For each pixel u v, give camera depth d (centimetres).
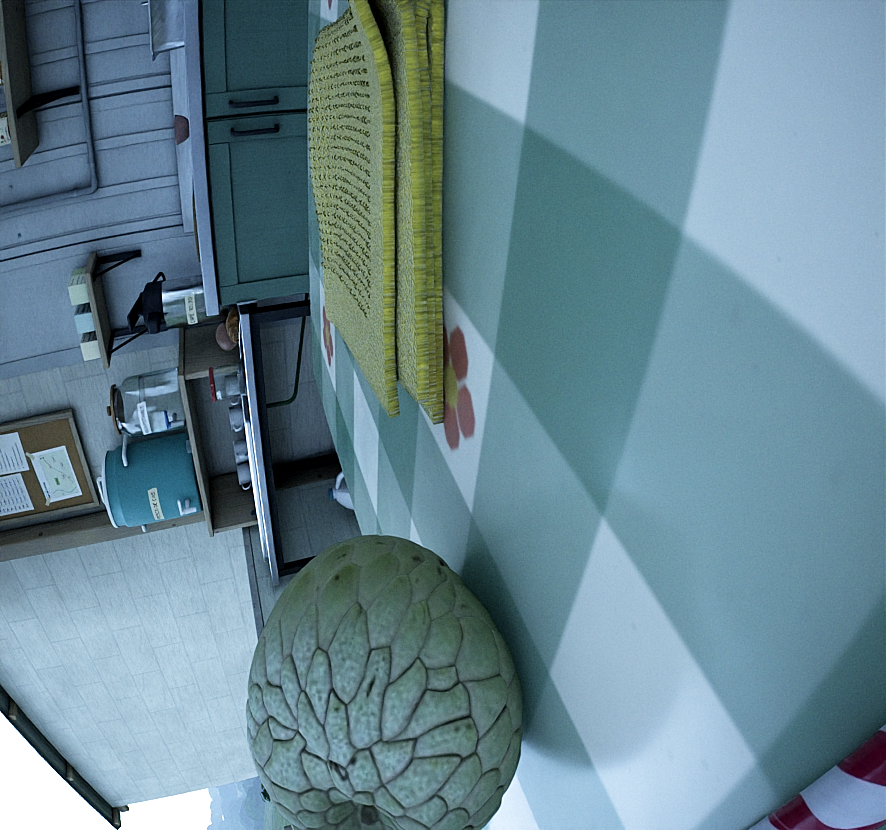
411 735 15.3
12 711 276.8
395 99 18.6
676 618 11.2
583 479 14.1
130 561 265.1
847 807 6.0
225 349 192.8
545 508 16.1
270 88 132.2
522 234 15.3
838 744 7.2
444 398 22.7
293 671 16.3
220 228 145.7
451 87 18.1
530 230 14.9
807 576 7.9
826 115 6.4
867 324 6.4
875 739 5.9
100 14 147.7
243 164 140.1
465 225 18.7
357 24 17.9
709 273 9.3
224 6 117.6
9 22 121.9
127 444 219.4
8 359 190.3
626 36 10.1
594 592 14.1
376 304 22.3
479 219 17.7
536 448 16.2
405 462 29.3
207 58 122.0
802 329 7.6
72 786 335.2
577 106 12.0
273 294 162.0
